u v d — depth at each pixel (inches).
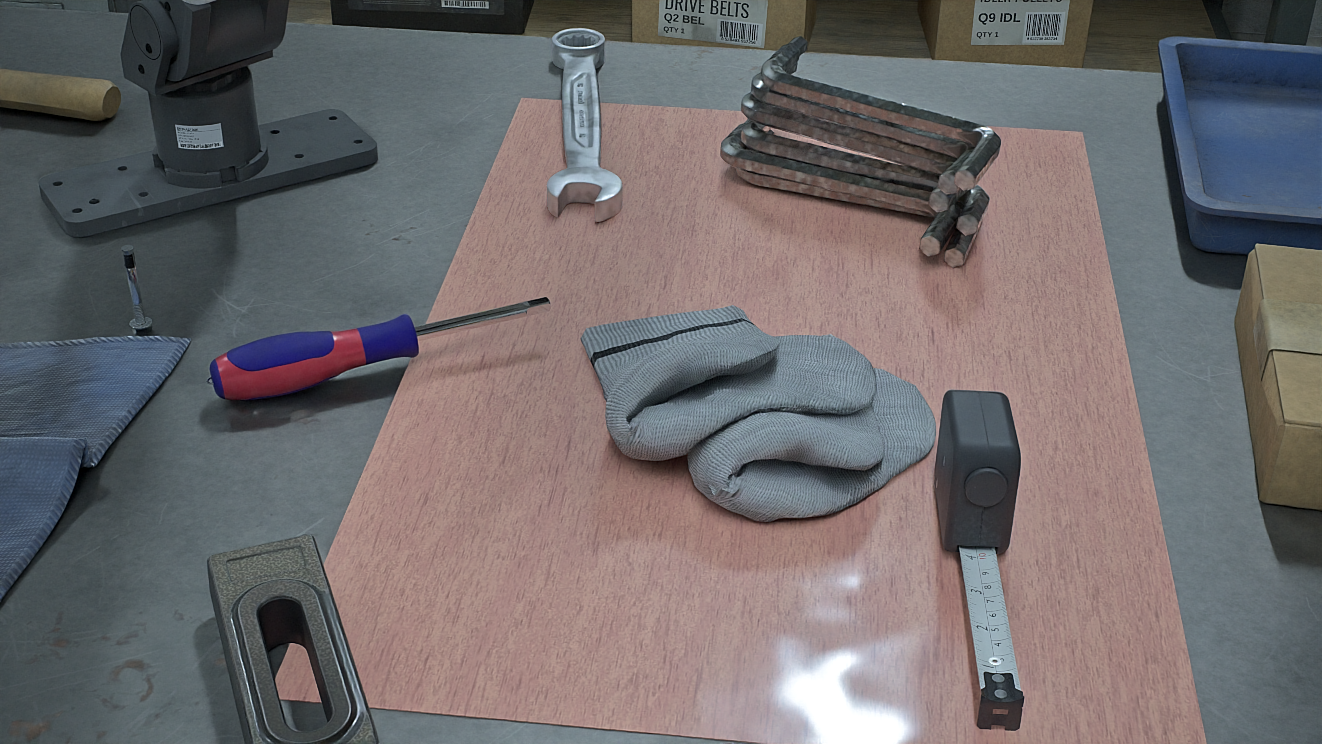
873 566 30.84
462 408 34.72
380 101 46.61
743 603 29.97
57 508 31.58
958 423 30.56
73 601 29.81
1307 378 32.54
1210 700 28.20
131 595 29.96
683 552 31.09
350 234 40.57
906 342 36.97
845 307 38.12
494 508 32.06
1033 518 32.04
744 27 109.26
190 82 40.34
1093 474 33.18
